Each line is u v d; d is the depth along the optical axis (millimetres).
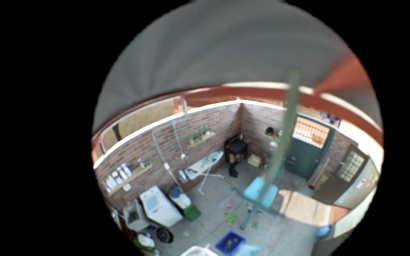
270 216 1702
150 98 452
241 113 3089
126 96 158
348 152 929
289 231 1234
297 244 829
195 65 196
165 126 1303
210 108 2036
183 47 84
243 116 3131
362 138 735
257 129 3004
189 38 65
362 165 564
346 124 1755
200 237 1166
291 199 2032
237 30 68
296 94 214
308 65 139
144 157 1078
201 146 2203
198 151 2174
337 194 1184
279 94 547
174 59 117
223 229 1438
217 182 2617
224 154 3105
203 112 1922
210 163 2117
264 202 1069
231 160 3009
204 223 1508
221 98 6104
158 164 1364
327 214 1191
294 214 1615
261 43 93
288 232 1217
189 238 1066
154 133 1178
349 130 1515
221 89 830
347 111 261
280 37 65
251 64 240
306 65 144
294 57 117
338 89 98
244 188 2476
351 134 1365
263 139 3009
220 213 1798
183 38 62
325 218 1116
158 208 940
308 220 1322
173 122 1408
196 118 1832
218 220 1630
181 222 1377
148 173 1178
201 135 1898
